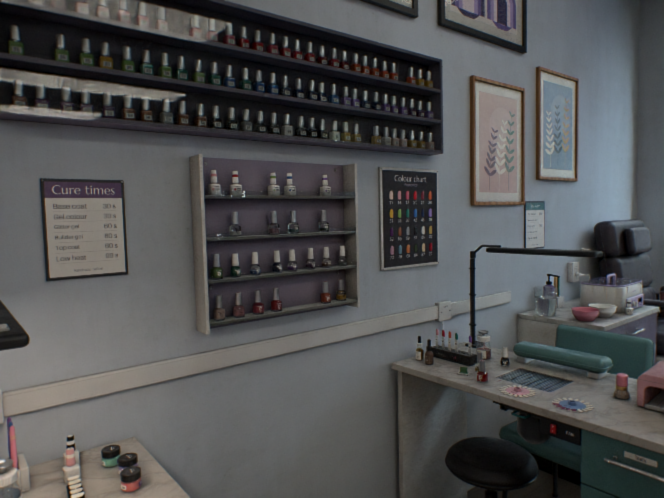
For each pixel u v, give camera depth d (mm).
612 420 1439
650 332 2719
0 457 1238
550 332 2536
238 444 1655
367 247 1986
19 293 1251
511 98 2562
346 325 1903
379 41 1986
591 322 2420
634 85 3538
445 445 2255
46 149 1276
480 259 2462
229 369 1625
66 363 1324
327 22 1822
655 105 3508
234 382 1638
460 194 2345
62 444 1325
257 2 1639
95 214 1348
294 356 1784
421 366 1997
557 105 2855
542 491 2428
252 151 1648
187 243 1520
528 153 2701
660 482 1299
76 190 1317
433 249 2219
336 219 1873
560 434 1504
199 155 1455
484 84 2413
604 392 1661
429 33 2169
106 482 1167
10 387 1246
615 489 1389
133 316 1428
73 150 1315
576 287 3101
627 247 3067
